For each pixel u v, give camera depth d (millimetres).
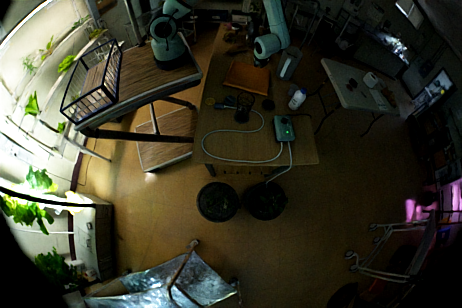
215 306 514
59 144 508
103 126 1338
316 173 1358
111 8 1150
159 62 544
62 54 644
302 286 659
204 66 2006
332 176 1346
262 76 834
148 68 576
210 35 2507
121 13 1415
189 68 592
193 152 580
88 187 924
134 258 680
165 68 567
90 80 498
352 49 2703
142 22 1327
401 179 1301
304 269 787
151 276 505
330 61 1214
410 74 2850
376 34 2443
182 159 1229
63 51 646
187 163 1297
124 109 495
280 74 778
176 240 898
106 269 409
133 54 630
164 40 475
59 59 620
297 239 985
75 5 523
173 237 908
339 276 654
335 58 2718
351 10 2154
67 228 466
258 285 703
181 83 564
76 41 793
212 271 630
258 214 903
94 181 985
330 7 2282
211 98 728
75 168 921
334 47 2029
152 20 390
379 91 1140
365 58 2679
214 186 985
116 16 1335
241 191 1219
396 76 2904
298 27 2926
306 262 834
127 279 404
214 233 987
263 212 913
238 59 922
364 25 2366
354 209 1125
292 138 593
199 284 552
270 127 681
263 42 455
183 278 563
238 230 1023
